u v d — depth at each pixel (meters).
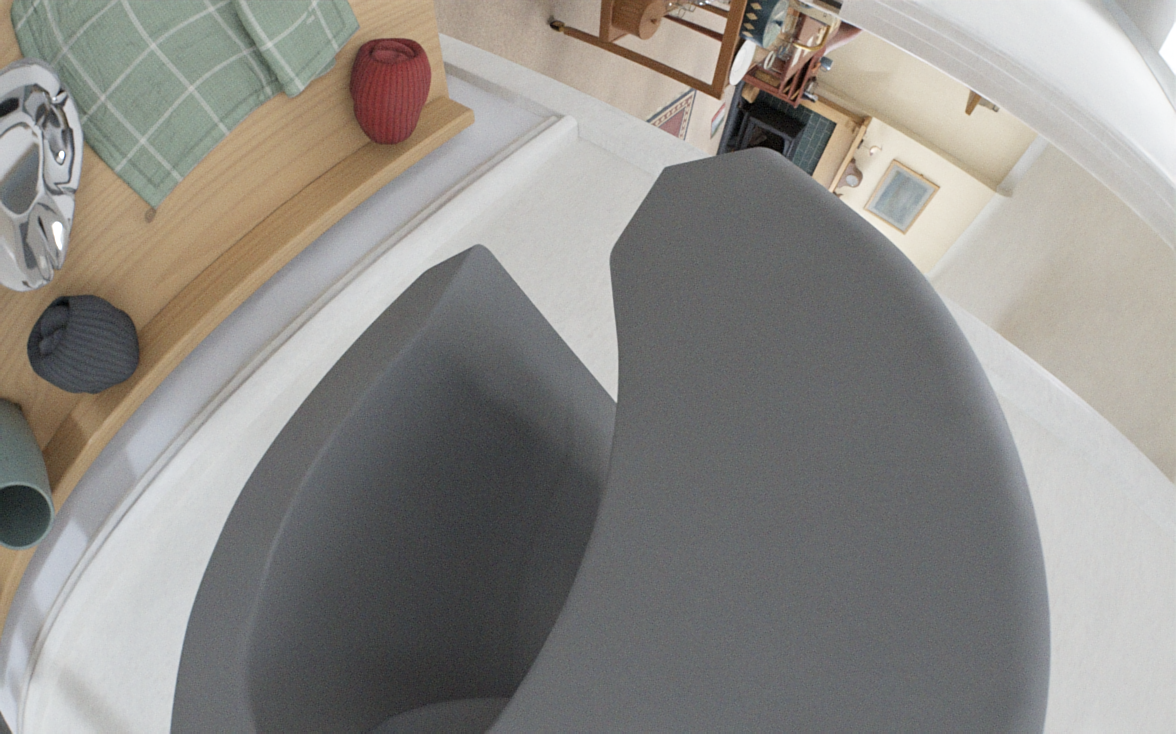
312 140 0.376
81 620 0.205
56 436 0.250
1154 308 1.102
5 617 0.154
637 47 2.218
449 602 0.058
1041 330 1.874
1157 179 0.694
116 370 0.256
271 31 0.272
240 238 0.363
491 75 0.527
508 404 0.074
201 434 0.290
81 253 0.234
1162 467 0.802
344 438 0.050
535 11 1.535
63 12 0.135
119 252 0.265
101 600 0.226
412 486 0.058
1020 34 0.939
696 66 2.901
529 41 1.610
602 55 2.029
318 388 0.063
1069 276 1.814
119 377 0.262
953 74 0.918
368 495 0.052
